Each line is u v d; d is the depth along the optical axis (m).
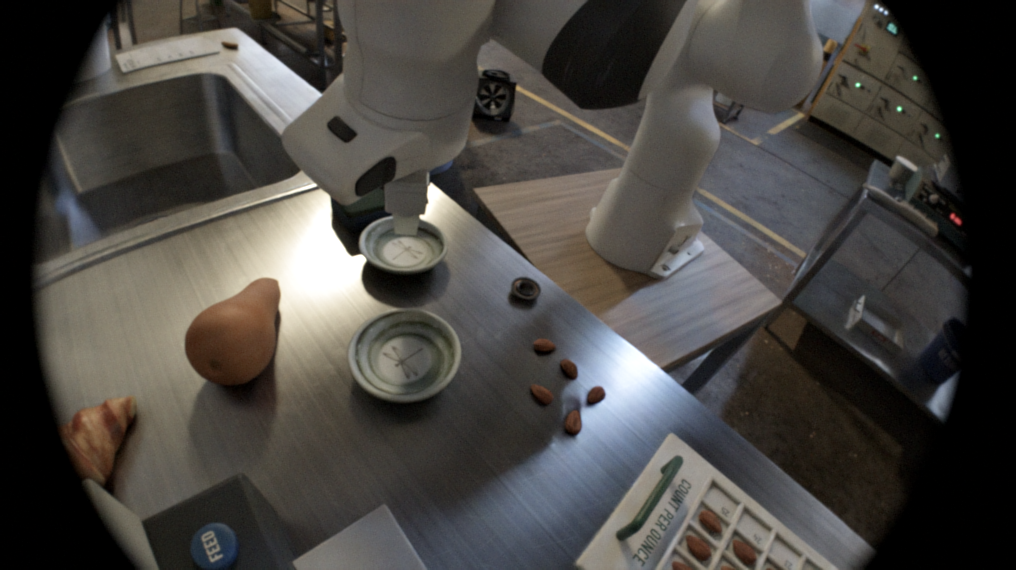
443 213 0.538
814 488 1.299
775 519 0.306
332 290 0.410
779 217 2.759
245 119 0.710
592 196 0.786
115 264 0.377
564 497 0.305
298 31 3.843
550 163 2.660
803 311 1.702
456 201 2.154
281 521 0.256
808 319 1.697
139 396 0.292
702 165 0.537
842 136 4.878
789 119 4.917
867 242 2.808
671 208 0.579
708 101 0.537
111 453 0.244
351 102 0.250
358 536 0.214
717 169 3.138
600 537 0.280
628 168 0.587
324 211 0.497
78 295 0.340
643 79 0.228
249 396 0.315
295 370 0.340
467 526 0.279
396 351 0.363
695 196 2.715
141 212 0.667
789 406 1.553
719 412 1.480
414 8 0.182
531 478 0.312
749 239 2.445
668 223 0.590
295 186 0.518
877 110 4.422
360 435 0.311
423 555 0.260
